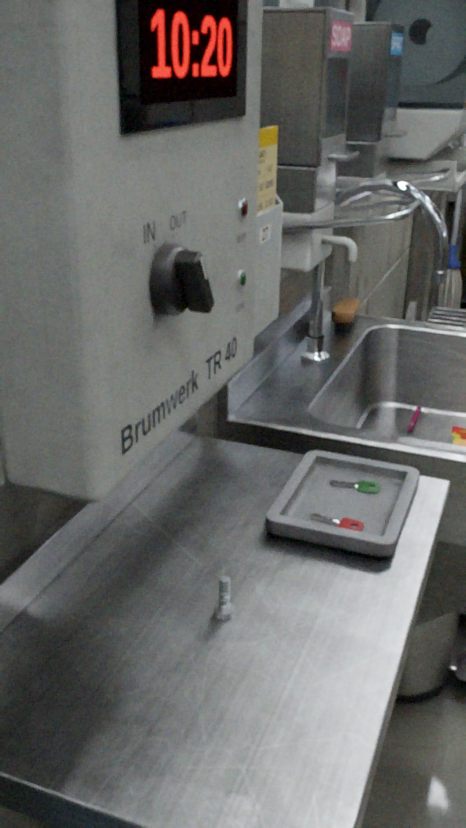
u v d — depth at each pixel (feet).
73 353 1.269
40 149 1.152
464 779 5.271
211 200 1.625
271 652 1.927
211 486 2.672
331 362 3.957
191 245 1.567
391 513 2.497
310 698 1.790
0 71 1.128
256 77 1.752
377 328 4.515
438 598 3.380
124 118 1.232
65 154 1.143
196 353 1.681
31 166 1.168
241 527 2.441
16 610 2.025
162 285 1.408
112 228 1.265
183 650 1.929
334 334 4.364
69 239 1.193
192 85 1.435
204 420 3.187
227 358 1.863
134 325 1.391
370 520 2.464
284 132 2.897
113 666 1.874
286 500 2.477
